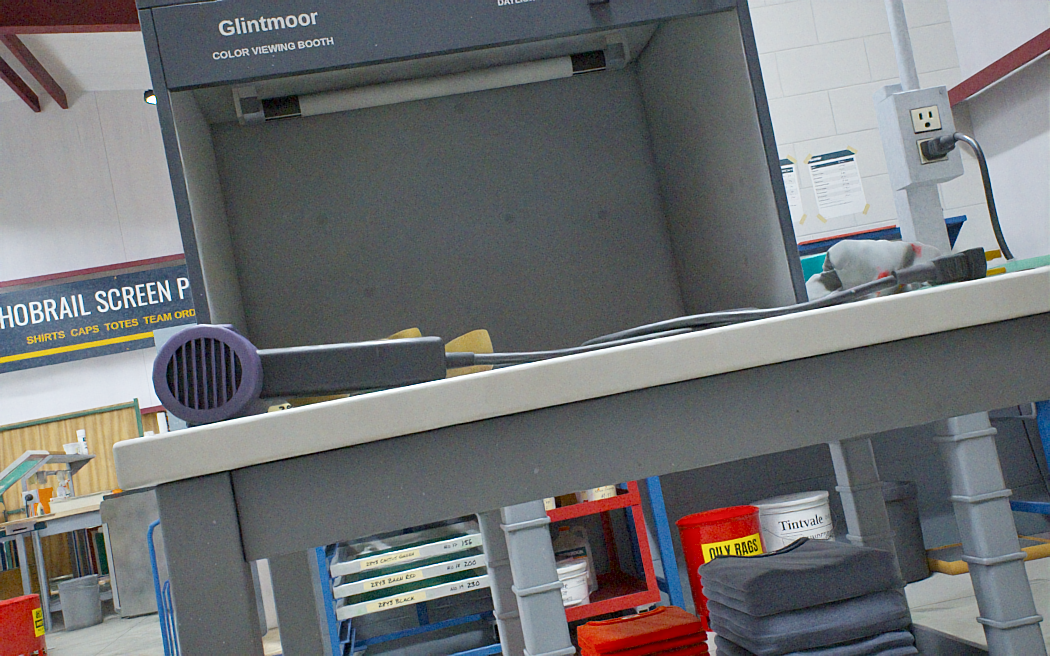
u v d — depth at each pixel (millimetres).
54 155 14809
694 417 847
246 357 822
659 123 1523
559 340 1535
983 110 5419
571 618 4362
